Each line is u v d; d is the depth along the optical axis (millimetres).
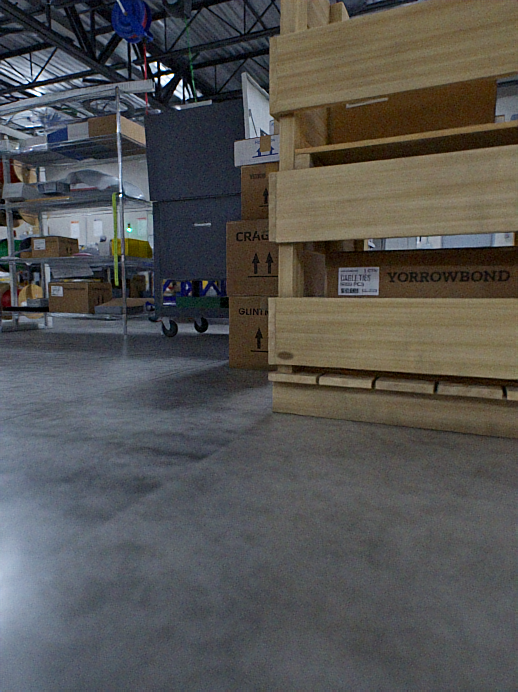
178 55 6676
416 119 1119
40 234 3954
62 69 8344
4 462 867
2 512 670
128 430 1065
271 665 396
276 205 1140
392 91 1014
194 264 3147
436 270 1140
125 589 496
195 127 2981
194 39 7395
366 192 1054
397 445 964
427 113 1108
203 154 2990
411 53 993
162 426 1097
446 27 964
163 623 445
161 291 3540
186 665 396
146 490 742
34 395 1432
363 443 976
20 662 401
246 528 622
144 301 3454
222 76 8591
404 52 998
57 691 372
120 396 1417
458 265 1123
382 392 1113
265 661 400
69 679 383
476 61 948
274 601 476
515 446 964
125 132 3147
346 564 541
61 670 392
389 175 1032
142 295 6084
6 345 2799
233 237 1912
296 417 1179
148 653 409
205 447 948
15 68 8361
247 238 1886
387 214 1041
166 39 6704
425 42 981
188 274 3176
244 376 1764
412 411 1090
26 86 7729
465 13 949
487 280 1105
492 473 818
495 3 928
